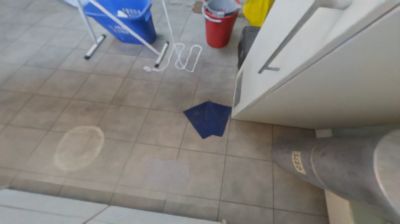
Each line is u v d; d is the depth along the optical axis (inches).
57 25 40.15
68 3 45.10
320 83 9.12
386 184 8.61
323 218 21.45
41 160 24.19
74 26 40.13
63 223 16.03
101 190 22.42
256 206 21.94
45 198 20.55
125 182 23.00
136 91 30.86
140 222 18.08
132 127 27.18
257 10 36.88
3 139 25.62
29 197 20.26
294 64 8.08
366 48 5.76
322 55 6.55
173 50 36.74
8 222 15.10
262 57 14.66
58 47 36.28
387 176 8.73
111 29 32.19
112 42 37.56
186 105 29.59
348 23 5.02
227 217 21.24
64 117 27.78
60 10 43.34
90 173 23.47
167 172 23.80
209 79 32.78
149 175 23.54
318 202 22.36
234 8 28.49
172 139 26.32
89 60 34.55
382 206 8.81
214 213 21.42
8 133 26.13
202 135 26.65
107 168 23.87
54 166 23.82
